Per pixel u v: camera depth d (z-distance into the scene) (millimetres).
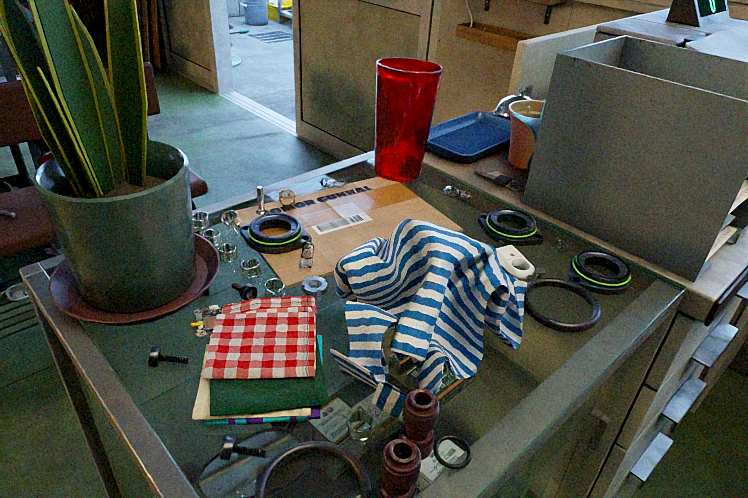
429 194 848
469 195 787
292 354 459
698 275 610
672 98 555
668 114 563
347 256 479
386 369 447
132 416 419
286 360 451
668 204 595
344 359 428
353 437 410
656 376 668
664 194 594
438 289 444
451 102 2230
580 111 632
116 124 512
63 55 442
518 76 1019
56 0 429
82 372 457
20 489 1301
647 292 599
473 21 2013
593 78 608
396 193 734
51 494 1295
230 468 628
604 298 680
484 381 907
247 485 610
